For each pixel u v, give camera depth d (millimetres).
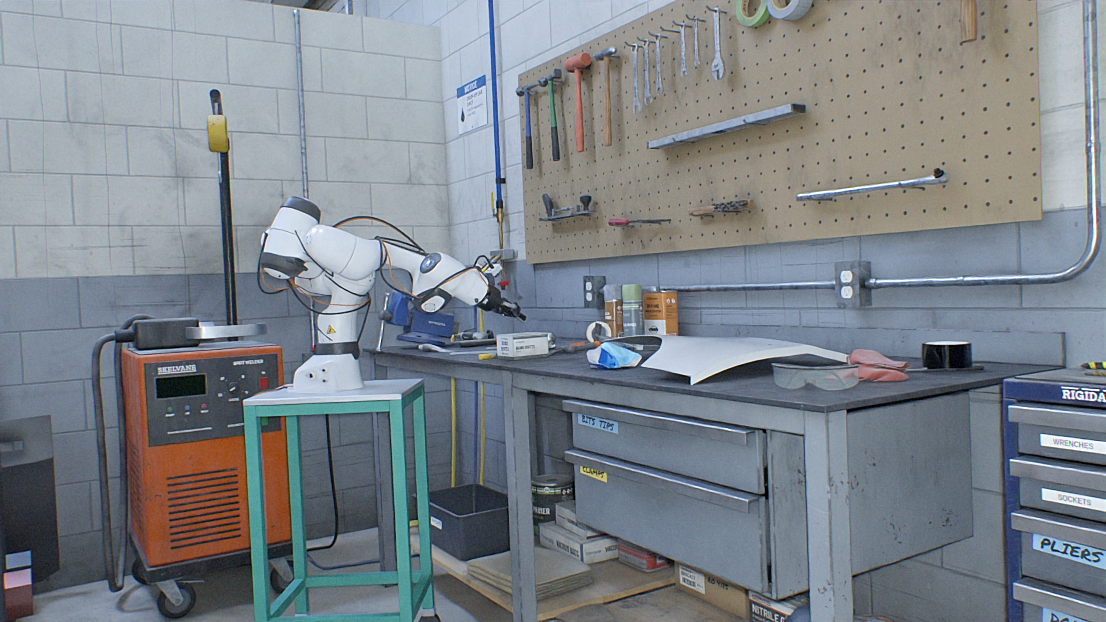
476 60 3870
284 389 2581
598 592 2533
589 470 1990
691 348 1872
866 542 1660
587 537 2830
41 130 3301
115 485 3440
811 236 2245
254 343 3257
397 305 3025
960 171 1880
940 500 1786
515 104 3589
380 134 4029
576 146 3072
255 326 3196
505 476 3839
